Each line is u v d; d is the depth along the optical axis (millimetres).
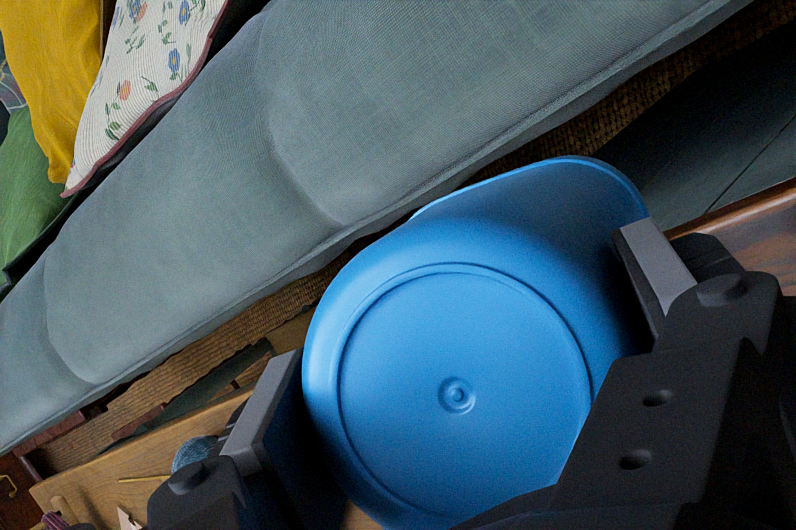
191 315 851
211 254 762
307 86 604
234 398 1070
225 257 752
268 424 129
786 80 752
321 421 138
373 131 581
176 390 2910
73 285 989
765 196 461
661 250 128
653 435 74
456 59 514
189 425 1176
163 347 948
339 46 574
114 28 1048
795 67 786
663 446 72
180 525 96
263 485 124
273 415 132
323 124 608
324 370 137
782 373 99
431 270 130
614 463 73
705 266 128
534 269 127
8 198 1507
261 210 706
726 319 99
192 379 2806
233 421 148
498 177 216
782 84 746
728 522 68
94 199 953
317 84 596
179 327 884
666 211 573
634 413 78
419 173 591
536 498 86
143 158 848
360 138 592
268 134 687
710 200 529
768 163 526
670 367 83
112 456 1394
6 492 3746
